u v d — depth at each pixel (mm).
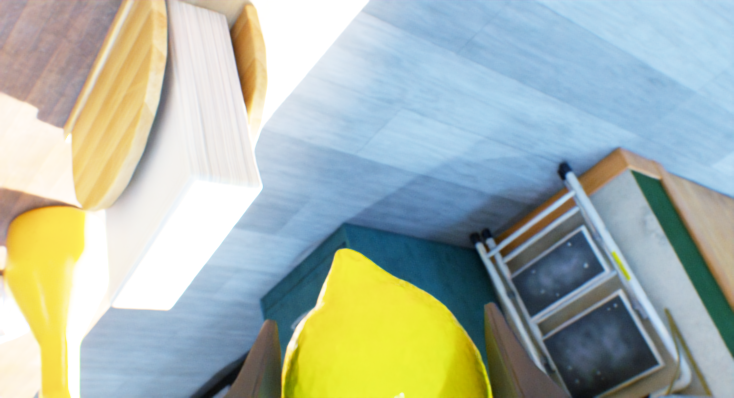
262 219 1940
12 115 402
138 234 337
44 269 447
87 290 459
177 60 327
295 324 2071
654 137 2091
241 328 2471
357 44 1485
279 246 2080
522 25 1560
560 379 2062
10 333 513
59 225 464
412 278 2103
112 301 357
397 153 1841
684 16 1669
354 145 1768
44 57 375
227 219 321
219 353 2599
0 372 655
